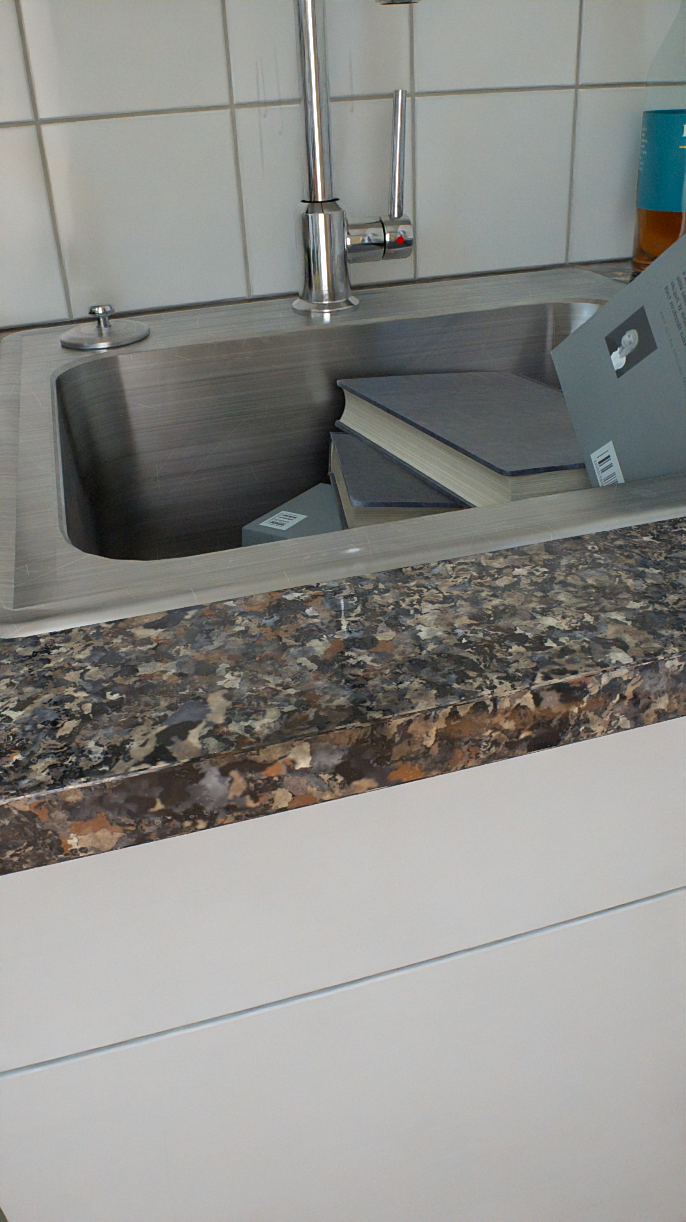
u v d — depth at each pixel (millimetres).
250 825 352
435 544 382
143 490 720
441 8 732
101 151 716
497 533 388
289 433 734
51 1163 419
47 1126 405
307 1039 425
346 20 718
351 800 360
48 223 731
